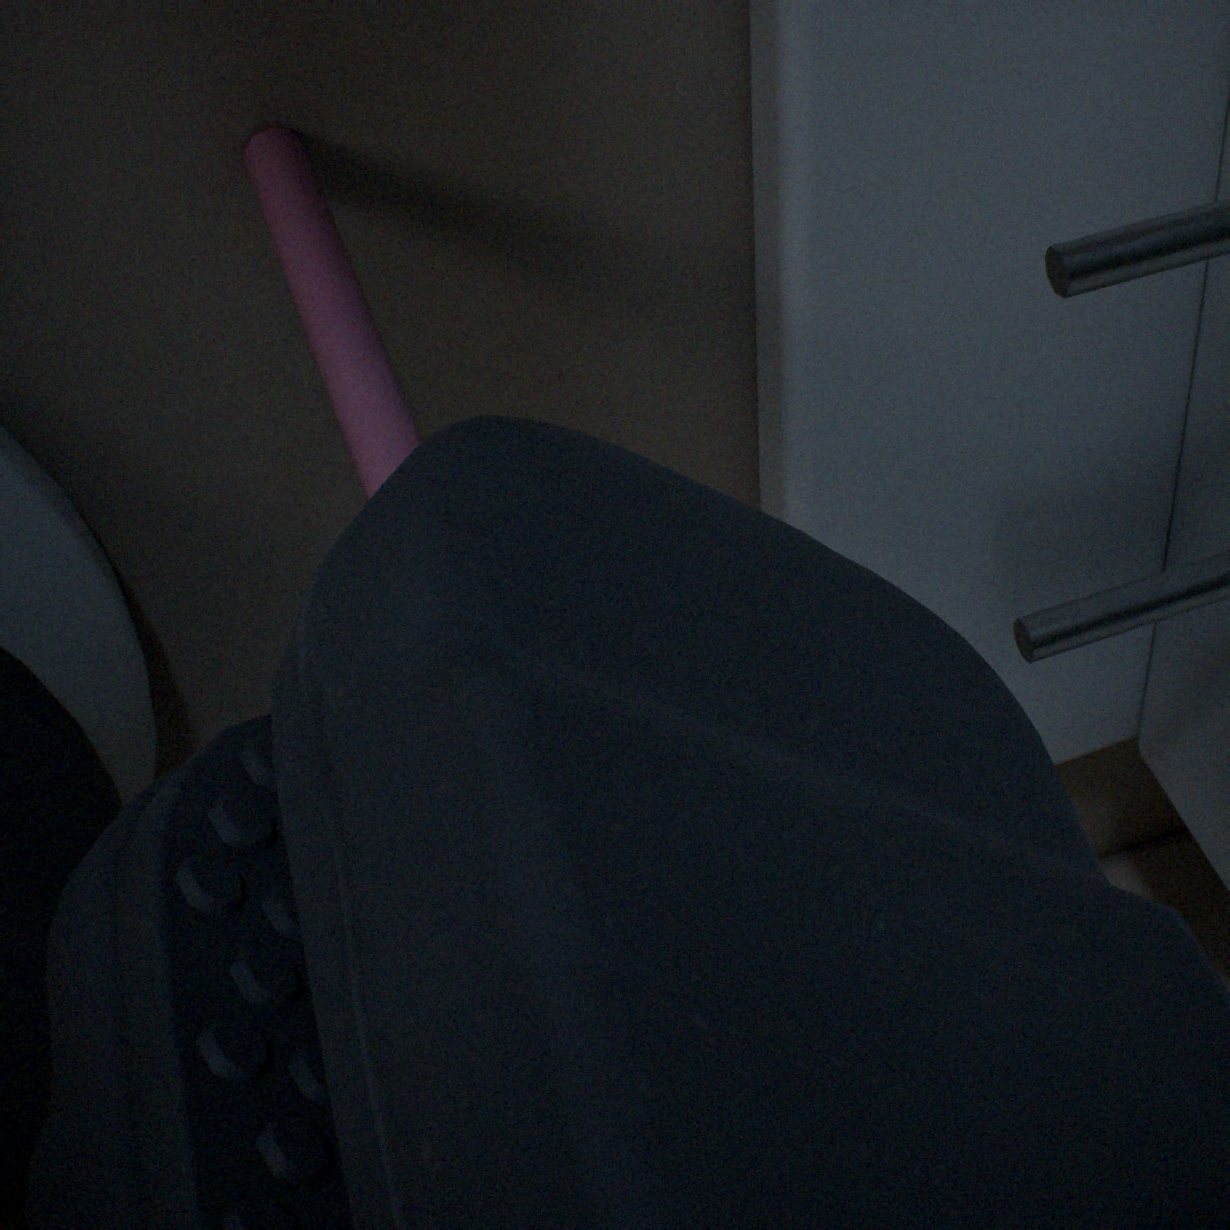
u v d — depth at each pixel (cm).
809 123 15.5
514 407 17.2
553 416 17.4
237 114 14.7
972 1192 7.5
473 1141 7.0
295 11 14.4
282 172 14.5
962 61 15.6
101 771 15.1
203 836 9.9
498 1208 6.8
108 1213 8.6
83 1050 9.3
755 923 7.9
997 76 15.8
